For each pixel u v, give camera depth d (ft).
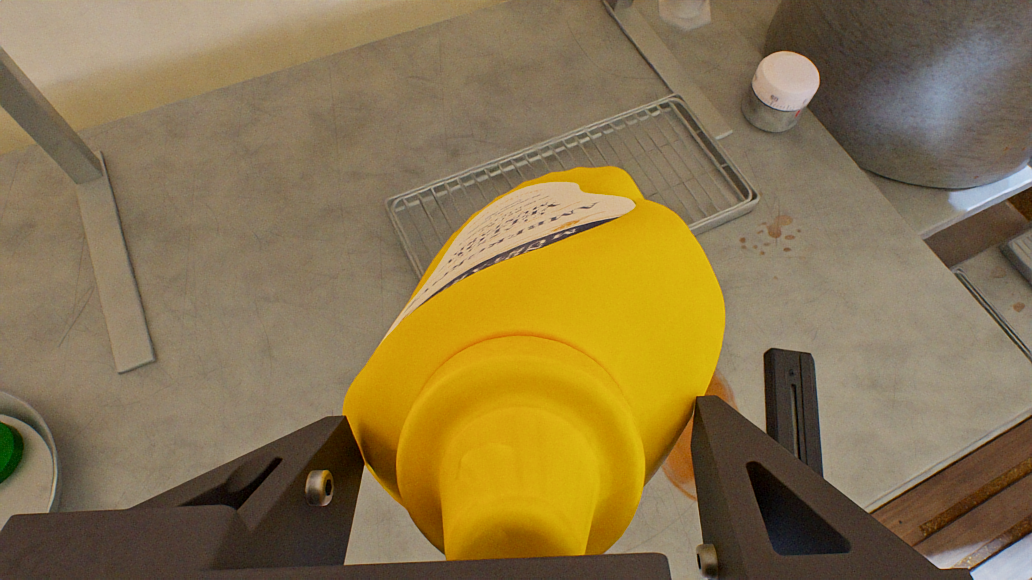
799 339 1.898
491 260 0.479
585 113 2.256
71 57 2.307
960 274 3.644
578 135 2.155
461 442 0.321
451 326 0.380
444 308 0.390
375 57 2.332
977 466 4.475
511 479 0.281
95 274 1.872
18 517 0.286
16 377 1.745
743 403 1.801
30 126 1.779
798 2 2.541
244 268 1.924
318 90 2.250
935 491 4.384
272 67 2.719
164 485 1.636
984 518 4.316
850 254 2.040
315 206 2.033
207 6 2.377
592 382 0.328
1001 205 4.933
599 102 2.282
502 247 0.518
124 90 2.506
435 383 0.335
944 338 1.920
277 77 2.269
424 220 2.016
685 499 1.676
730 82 2.353
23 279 1.876
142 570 0.261
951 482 4.416
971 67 2.083
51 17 2.166
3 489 1.602
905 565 0.316
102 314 1.838
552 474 0.290
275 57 2.685
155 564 0.262
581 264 0.396
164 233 1.966
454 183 2.059
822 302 1.957
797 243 2.050
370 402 0.422
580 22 2.461
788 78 2.096
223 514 0.279
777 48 2.725
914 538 4.254
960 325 1.942
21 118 1.749
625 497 0.340
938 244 4.746
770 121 2.202
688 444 1.739
